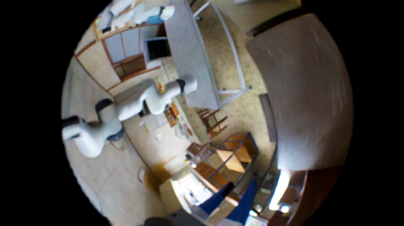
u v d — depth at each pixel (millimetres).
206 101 636
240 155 1279
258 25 80
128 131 2117
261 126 1039
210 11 608
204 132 1093
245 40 655
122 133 257
